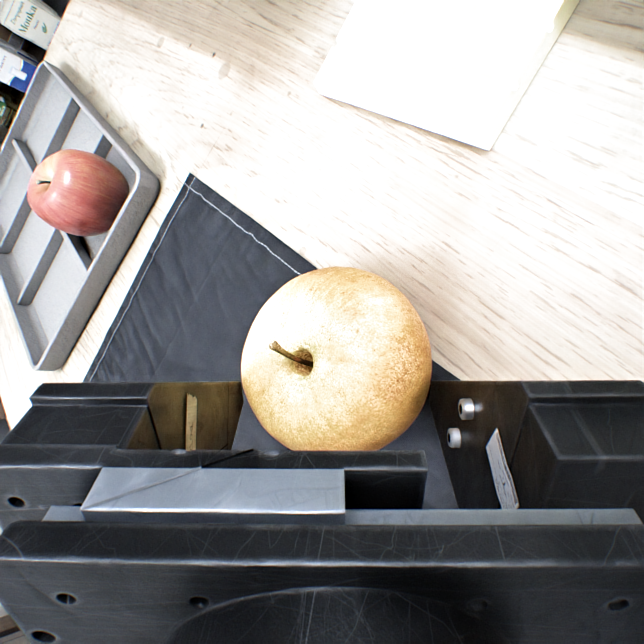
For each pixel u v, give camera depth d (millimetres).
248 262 281
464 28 211
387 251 226
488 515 71
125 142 383
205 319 294
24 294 437
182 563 60
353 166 246
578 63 186
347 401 152
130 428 87
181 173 339
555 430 84
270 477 72
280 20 301
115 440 85
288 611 61
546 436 83
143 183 336
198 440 126
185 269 315
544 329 179
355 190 243
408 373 158
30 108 512
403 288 218
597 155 177
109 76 436
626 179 170
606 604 63
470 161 207
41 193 342
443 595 63
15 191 522
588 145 179
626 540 61
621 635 68
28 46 1500
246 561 60
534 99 195
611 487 81
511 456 98
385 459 75
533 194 189
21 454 78
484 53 201
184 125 347
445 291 205
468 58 205
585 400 89
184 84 356
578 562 59
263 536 64
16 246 494
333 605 60
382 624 59
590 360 168
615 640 68
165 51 382
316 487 70
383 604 61
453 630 61
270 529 64
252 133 299
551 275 180
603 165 175
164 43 385
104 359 358
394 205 227
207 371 286
